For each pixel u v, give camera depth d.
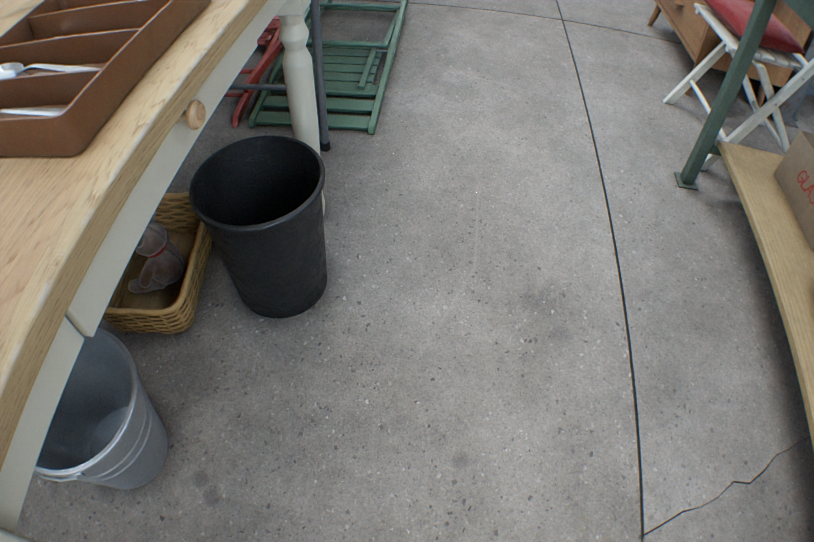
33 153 0.365
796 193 1.156
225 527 0.881
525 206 1.414
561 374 1.105
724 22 1.296
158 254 1.131
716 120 1.290
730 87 1.196
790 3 0.862
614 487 0.945
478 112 1.677
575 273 1.277
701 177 1.533
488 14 2.167
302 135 1.134
